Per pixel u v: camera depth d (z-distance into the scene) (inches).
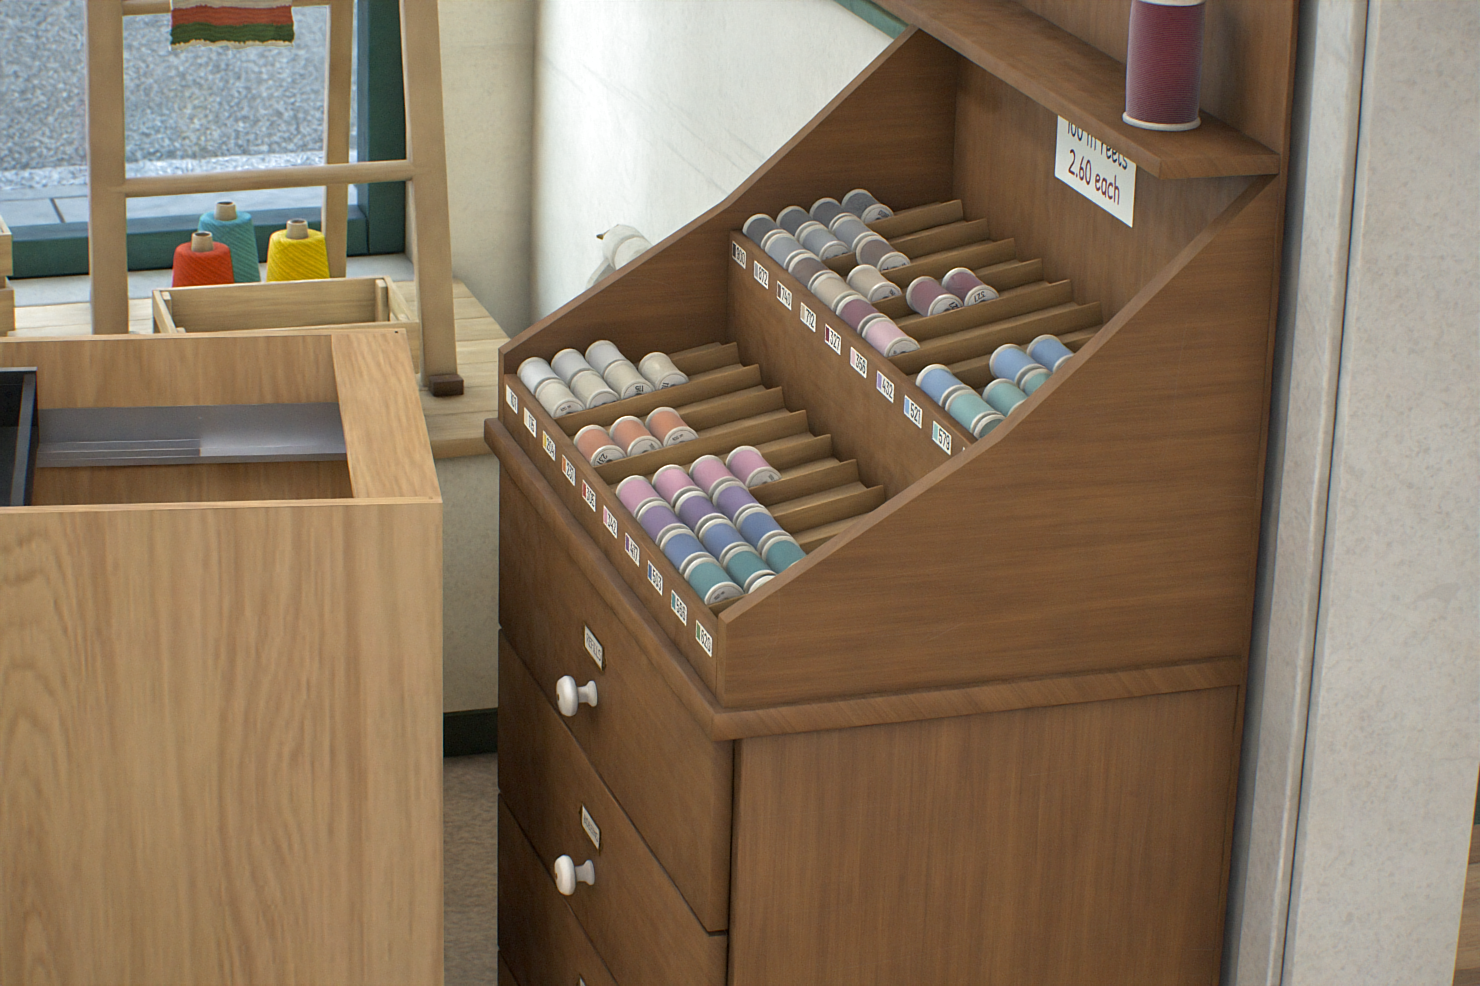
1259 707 115.29
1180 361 110.42
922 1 127.72
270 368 140.56
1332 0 105.24
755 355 131.75
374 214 201.63
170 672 123.84
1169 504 111.99
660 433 124.93
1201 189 114.76
